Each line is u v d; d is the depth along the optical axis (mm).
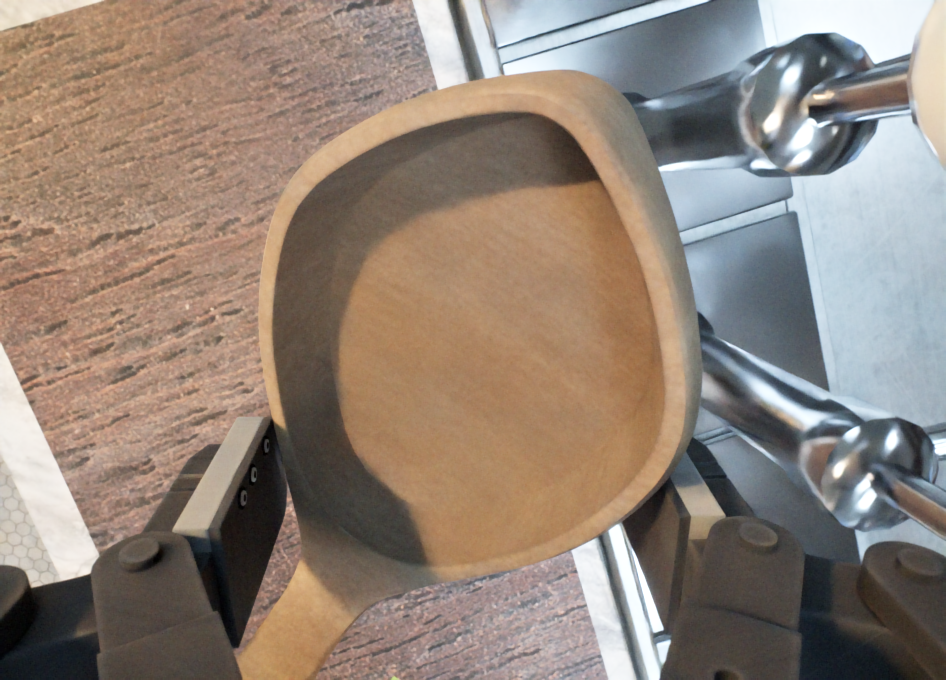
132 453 384
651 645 425
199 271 368
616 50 344
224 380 380
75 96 345
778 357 384
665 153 266
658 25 343
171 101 349
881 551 92
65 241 359
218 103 351
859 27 391
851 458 209
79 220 357
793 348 384
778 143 189
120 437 382
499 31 338
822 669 91
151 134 352
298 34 348
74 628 88
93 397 376
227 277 369
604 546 441
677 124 246
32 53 340
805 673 92
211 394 381
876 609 88
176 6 341
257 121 355
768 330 381
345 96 356
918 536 463
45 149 349
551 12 338
